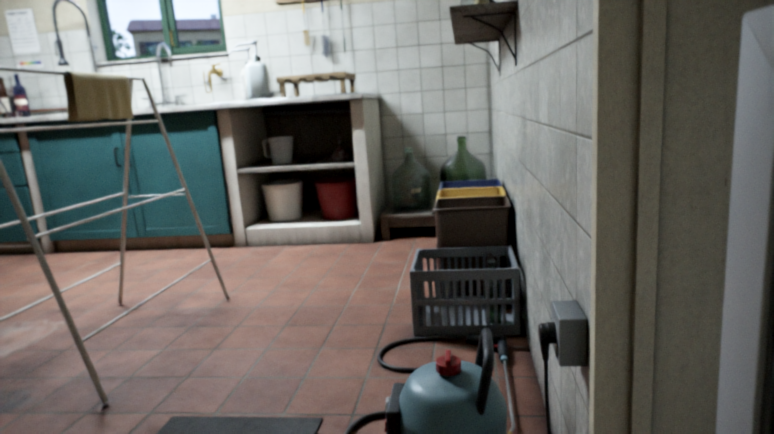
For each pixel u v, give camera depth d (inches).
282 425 54.94
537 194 54.86
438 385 42.86
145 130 127.19
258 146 141.32
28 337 83.55
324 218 135.09
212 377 66.52
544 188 49.66
